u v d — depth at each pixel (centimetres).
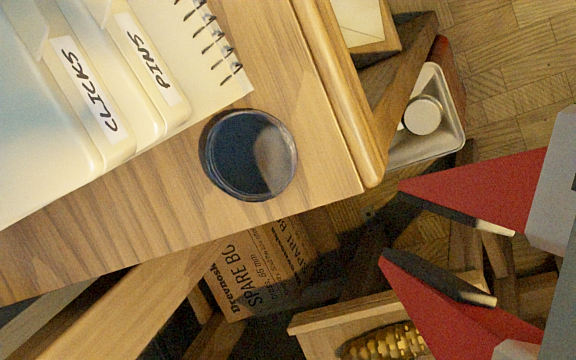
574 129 7.9
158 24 29.1
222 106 29.6
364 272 89.1
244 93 29.2
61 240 36.2
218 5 29.5
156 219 34.2
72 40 25.4
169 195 33.6
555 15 88.5
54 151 23.8
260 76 30.1
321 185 31.2
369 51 58.6
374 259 93.6
